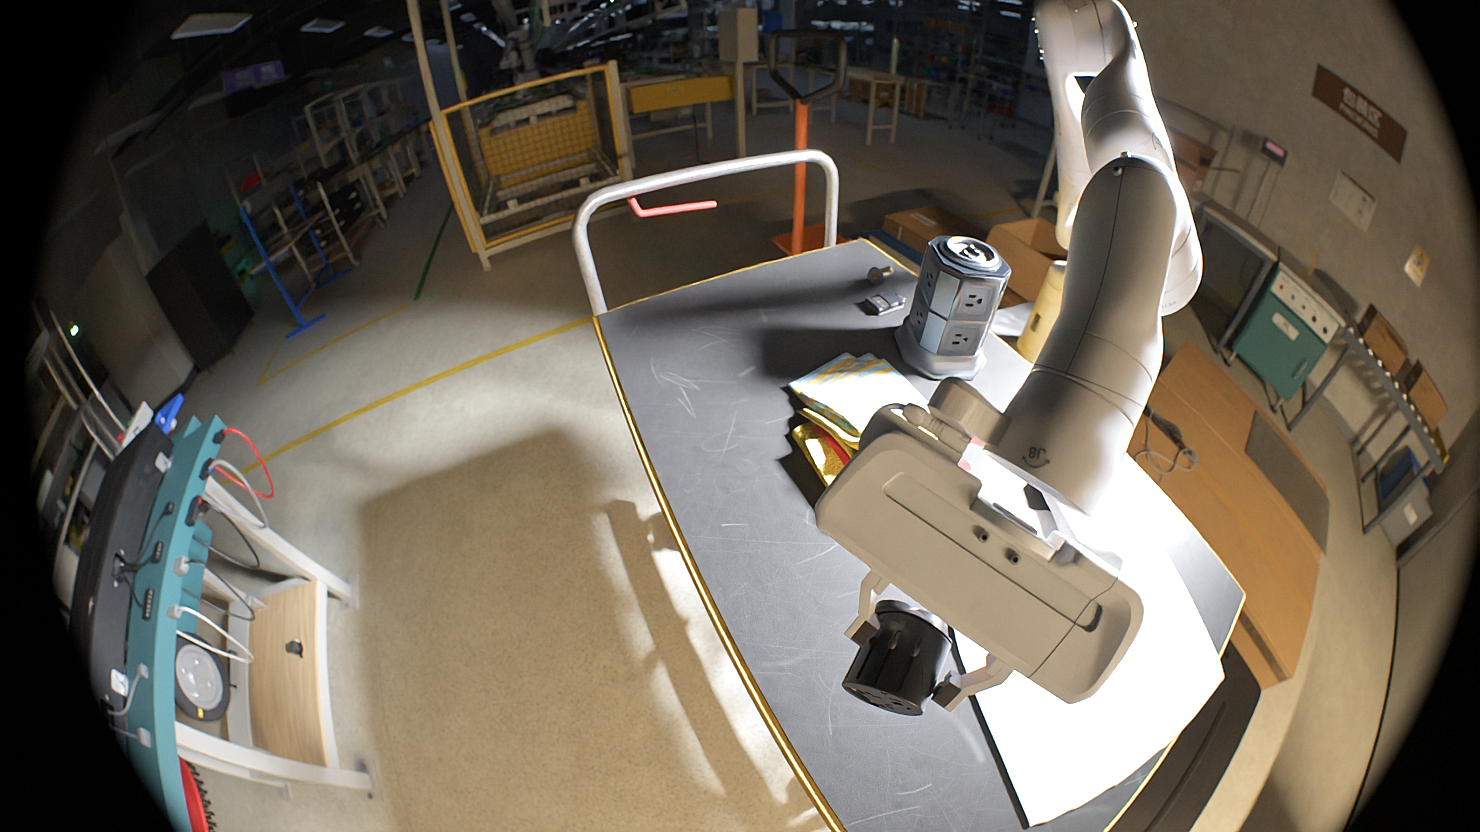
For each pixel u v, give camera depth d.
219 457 1.224
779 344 0.584
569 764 0.723
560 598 1.050
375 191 3.334
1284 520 0.658
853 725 0.265
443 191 4.017
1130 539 0.350
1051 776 0.201
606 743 0.777
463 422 1.508
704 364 0.558
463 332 1.941
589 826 0.610
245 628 0.523
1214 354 1.780
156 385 1.281
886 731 0.259
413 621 0.927
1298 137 1.010
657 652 0.961
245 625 0.530
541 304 2.080
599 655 0.944
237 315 2.049
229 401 1.568
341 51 4.685
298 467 1.273
